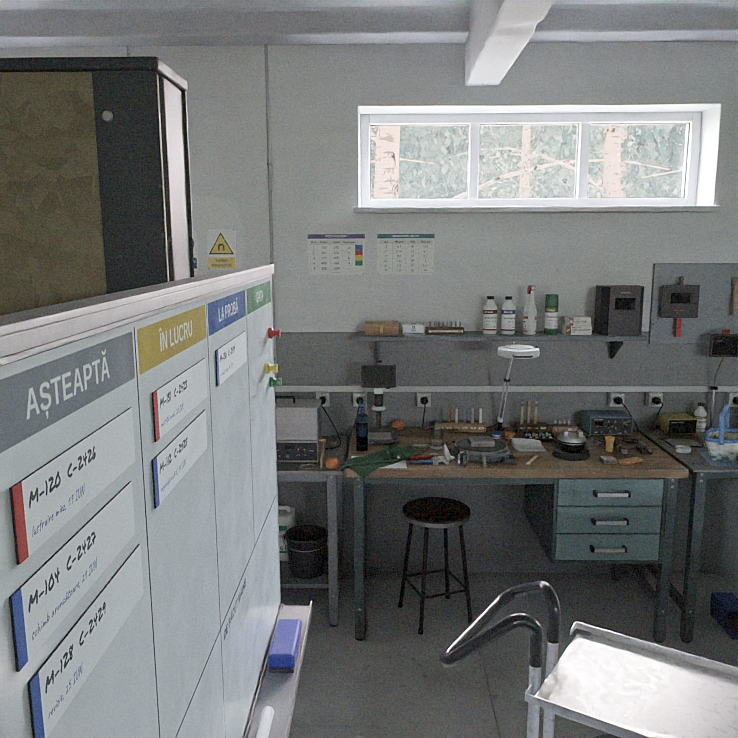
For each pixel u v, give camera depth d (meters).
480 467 3.177
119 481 0.496
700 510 3.200
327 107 3.594
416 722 2.783
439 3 3.275
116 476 0.485
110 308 0.469
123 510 0.498
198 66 3.571
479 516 3.967
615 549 3.203
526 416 3.860
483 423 3.762
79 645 0.425
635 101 3.561
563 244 3.693
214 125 3.620
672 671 1.579
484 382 3.831
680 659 1.621
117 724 0.492
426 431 3.776
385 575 4.001
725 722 1.412
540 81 3.553
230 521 0.860
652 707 1.458
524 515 3.961
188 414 0.673
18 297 0.695
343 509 3.975
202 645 0.725
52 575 0.390
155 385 0.575
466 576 3.458
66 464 0.408
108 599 0.470
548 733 1.698
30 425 0.370
